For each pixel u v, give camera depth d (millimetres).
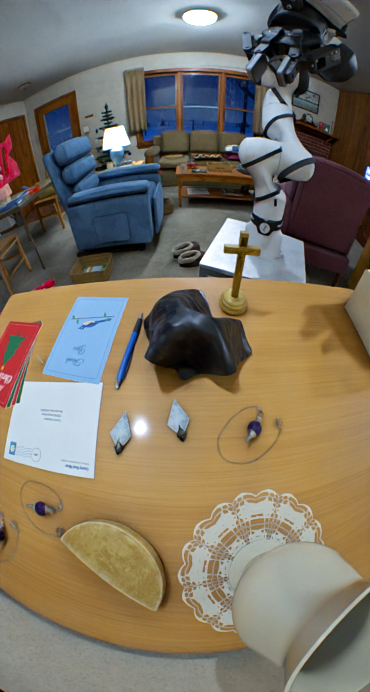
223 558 178
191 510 214
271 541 177
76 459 241
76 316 382
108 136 1657
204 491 227
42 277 1736
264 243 682
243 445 258
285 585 72
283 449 251
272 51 91
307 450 247
